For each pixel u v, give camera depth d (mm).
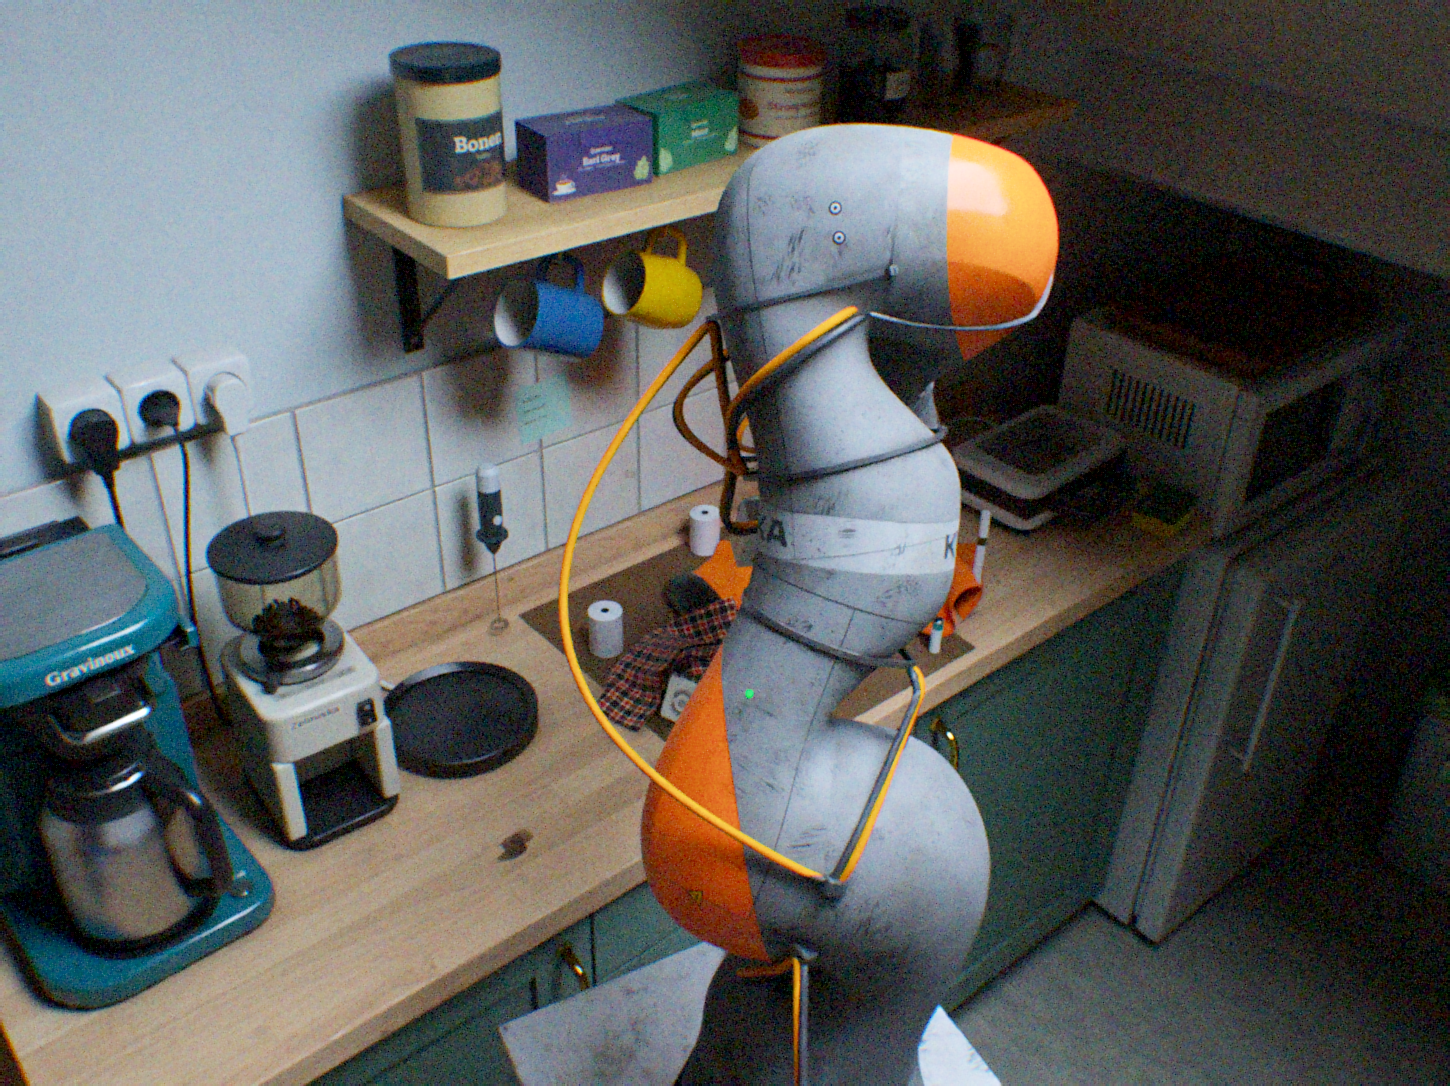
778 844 856
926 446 861
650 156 1392
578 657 1642
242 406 1313
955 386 2195
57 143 1162
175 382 1281
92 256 1222
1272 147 1880
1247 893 2539
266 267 1336
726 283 850
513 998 1379
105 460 1245
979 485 1914
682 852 884
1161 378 1984
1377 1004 2332
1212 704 2095
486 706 1536
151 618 1069
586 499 885
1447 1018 2311
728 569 1800
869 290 828
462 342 1531
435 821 1403
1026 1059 2218
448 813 1413
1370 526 2156
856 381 843
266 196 1305
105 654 1045
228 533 1279
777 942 875
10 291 1189
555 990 1408
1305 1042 2262
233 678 1321
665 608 1733
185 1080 1139
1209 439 1954
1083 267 2317
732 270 842
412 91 1216
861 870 851
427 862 1355
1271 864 2603
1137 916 2483
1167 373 1973
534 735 1516
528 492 1680
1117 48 2042
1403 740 2844
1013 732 1890
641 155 1385
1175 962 2396
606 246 1608
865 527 837
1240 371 1913
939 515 856
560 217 1315
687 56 1566
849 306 833
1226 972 2380
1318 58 1666
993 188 821
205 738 1500
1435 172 1735
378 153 1363
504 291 1407
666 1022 1229
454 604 1668
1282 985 2360
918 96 1739
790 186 822
